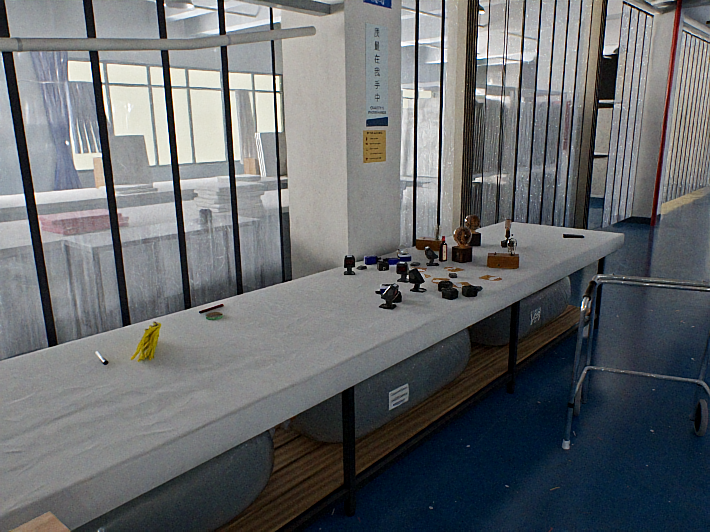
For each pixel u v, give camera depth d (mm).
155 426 1790
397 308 2924
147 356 2343
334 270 3706
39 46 2491
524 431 3255
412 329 2613
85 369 2223
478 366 3752
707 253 7607
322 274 3609
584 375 3195
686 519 2517
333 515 2572
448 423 3123
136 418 1845
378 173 4062
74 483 1506
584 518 2531
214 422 1811
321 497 2458
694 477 2813
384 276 3542
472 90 5186
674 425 3299
